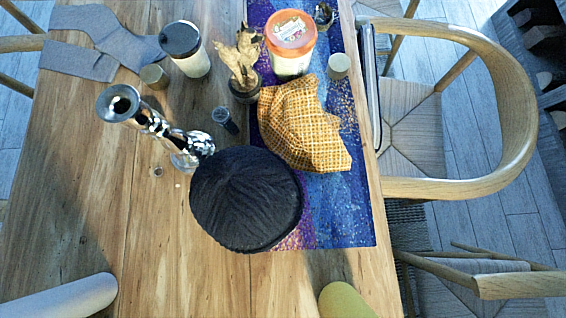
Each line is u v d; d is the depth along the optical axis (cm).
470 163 126.6
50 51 54.2
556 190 120.9
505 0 155.1
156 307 41.0
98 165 47.5
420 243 115.3
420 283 71.0
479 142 129.6
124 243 43.7
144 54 53.7
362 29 58.7
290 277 42.2
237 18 57.0
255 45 38.4
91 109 50.7
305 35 42.2
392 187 52.5
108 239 43.9
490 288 47.3
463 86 138.6
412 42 146.5
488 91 137.8
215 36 55.7
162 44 43.2
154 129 31.3
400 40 101.9
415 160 81.9
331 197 45.8
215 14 57.3
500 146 129.0
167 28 44.1
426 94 87.0
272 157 33.5
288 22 42.9
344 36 55.7
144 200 45.8
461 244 107.7
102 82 52.4
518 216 119.4
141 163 47.7
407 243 115.4
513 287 47.4
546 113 123.9
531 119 54.7
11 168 125.7
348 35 55.7
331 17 55.8
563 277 48.2
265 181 29.6
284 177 32.3
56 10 57.2
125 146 48.6
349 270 42.5
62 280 42.1
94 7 57.5
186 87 52.2
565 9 112.1
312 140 43.9
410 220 118.1
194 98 51.5
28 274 42.3
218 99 51.4
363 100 51.6
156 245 43.6
